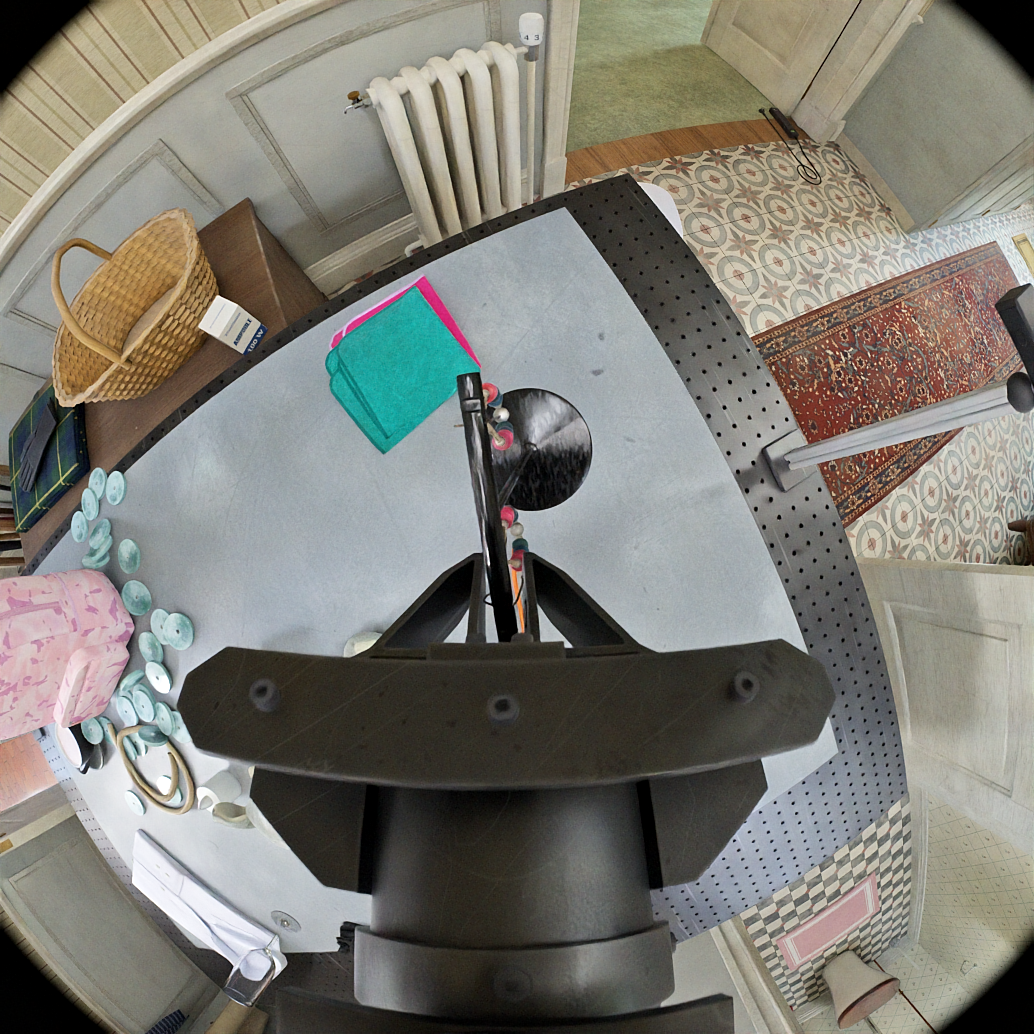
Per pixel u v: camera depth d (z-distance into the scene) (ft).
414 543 1.713
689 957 2.705
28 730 1.069
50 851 2.366
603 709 0.212
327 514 1.720
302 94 1.933
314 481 1.726
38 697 1.079
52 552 1.723
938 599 2.595
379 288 1.763
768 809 1.650
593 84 4.446
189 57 1.111
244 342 2.274
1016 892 1.357
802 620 1.690
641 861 0.226
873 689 1.670
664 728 0.203
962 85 1.622
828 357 4.222
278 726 0.195
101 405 2.414
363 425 1.716
